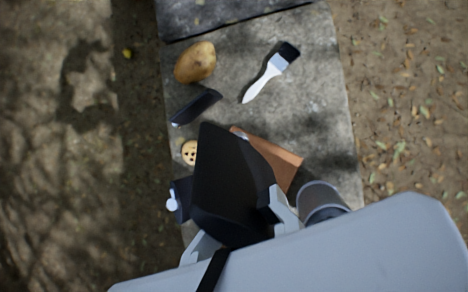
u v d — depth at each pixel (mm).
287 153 550
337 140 534
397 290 75
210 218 141
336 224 107
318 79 548
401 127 1120
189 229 635
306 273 98
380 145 1145
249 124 593
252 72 593
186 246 637
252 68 593
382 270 83
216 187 161
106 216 1619
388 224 94
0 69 2060
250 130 592
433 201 91
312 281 94
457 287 65
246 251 123
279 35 575
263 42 586
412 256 80
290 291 95
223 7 618
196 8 641
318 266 97
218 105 618
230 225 145
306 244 108
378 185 1145
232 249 135
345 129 530
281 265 106
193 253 152
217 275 115
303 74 558
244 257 120
